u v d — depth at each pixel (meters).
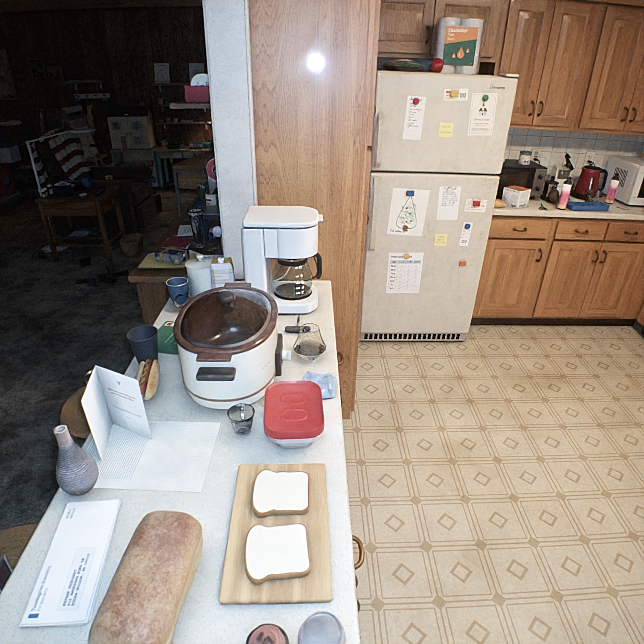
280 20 1.426
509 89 2.301
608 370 2.886
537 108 2.800
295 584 0.744
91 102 6.486
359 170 1.679
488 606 1.586
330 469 0.986
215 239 2.387
